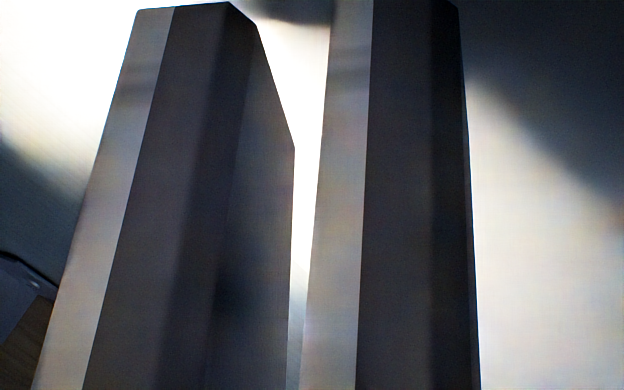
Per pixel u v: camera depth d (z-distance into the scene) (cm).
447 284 6.1
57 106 20.5
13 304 46.3
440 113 7.0
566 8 9.5
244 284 7.3
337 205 6.5
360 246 6.3
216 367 6.5
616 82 10.1
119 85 7.6
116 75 17.2
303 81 13.7
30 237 36.2
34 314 47.3
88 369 6.0
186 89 7.5
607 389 18.4
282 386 8.3
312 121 14.7
